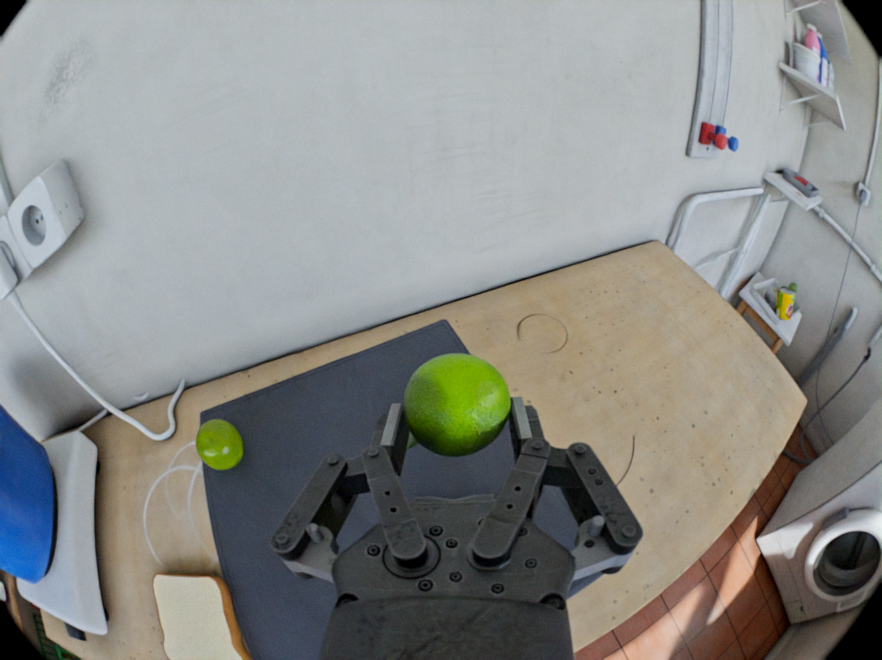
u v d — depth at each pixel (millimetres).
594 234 443
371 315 395
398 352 366
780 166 557
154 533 208
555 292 416
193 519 230
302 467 277
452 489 260
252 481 264
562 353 350
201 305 295
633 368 327
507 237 391
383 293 380
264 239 282
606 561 86
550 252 435
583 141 330
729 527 708
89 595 99
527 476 118
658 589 167
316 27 174
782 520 531
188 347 318
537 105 284
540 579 80
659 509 219
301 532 104
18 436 119
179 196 218
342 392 333
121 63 110
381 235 330
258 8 142
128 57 111
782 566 422
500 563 88
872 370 400
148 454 274
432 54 221
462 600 60
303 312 355
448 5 190
